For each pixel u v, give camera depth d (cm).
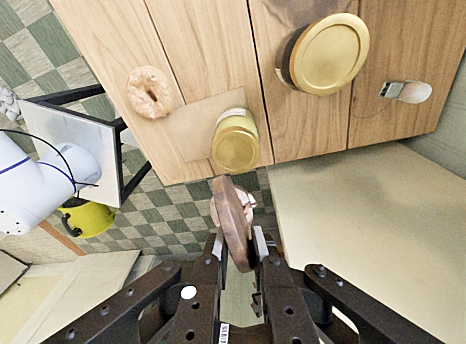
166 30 27.6
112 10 26.9
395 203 29.6
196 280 7.3
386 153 40.0
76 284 220.4
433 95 29.1
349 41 16.4
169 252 234.5
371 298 6.2
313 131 34.5
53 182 55.2
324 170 41.6
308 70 18.0
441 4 23.2
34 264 300.5
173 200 176.3
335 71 17.8
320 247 27.5
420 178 32.1
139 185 169.0
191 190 166.1
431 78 27.8
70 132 62.5
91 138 63.1
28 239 252.0
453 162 32.8
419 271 21.6
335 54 17.0
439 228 24.7
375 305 5.9
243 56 28.6
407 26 24.7
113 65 31.2
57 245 253.8
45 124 61.7
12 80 122.7
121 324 5.9
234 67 29.6
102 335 5.4
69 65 113.5
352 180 36.5
